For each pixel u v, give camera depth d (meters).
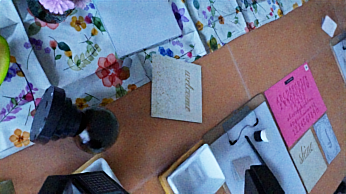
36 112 0.512
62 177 0.113
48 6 0.463
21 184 0.490
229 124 0.762
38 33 0.547
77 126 0.491
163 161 0.643
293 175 0.863
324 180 0.952
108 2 0.630
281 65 0.935
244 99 0.816
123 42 0.633
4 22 0.519
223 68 0.793
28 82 0.523
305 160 0.915
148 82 0.658
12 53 0.517
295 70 0.969
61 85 0.553
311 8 1.098
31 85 0.524
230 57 0.815
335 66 1.119
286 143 0.880
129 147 0.606
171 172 0.606
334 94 1.079
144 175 0.613
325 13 1.149
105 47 0.615
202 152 0.658
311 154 0.937
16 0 0.536
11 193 0.439
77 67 0.575
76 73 0.572
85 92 0.574
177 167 0.615
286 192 0.833
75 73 0.571
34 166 0.506
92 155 0.562
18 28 0.530
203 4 0.793
